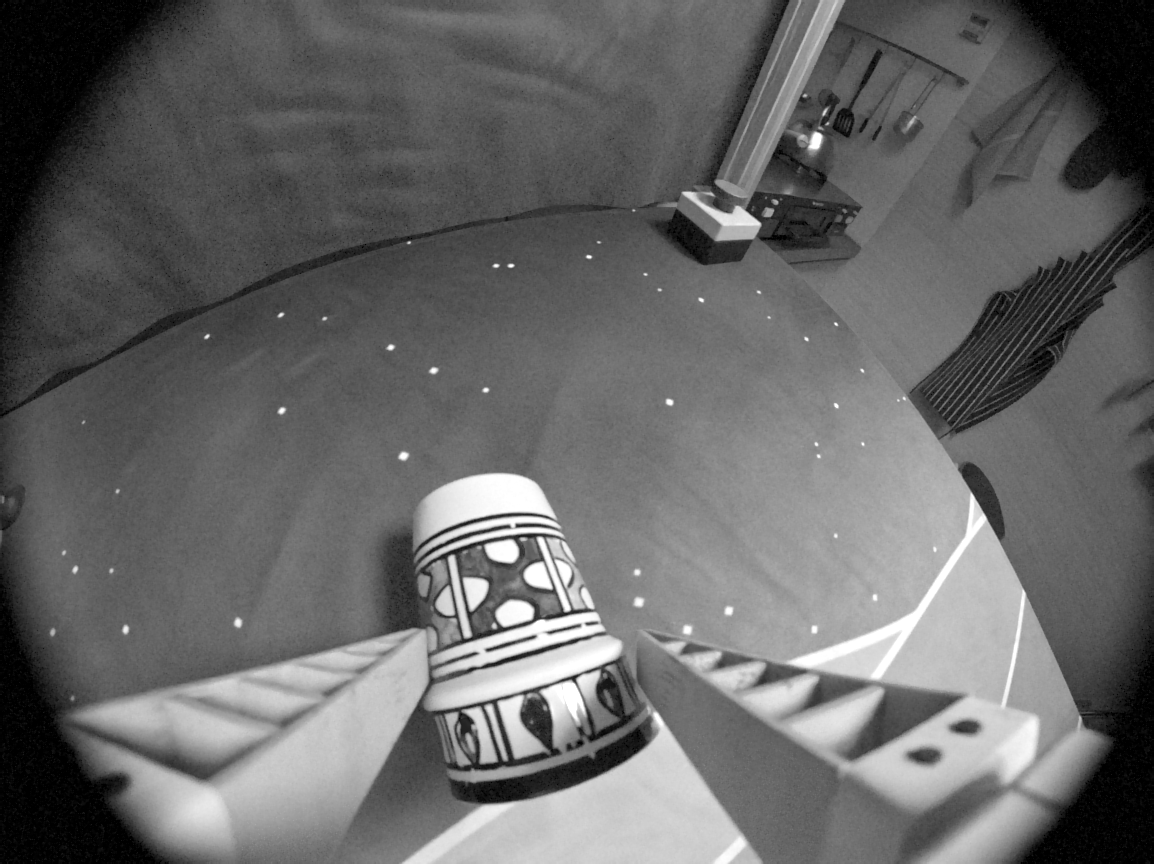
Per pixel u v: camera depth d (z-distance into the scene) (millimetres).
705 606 197
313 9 120
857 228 993
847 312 1164
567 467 226
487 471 215
